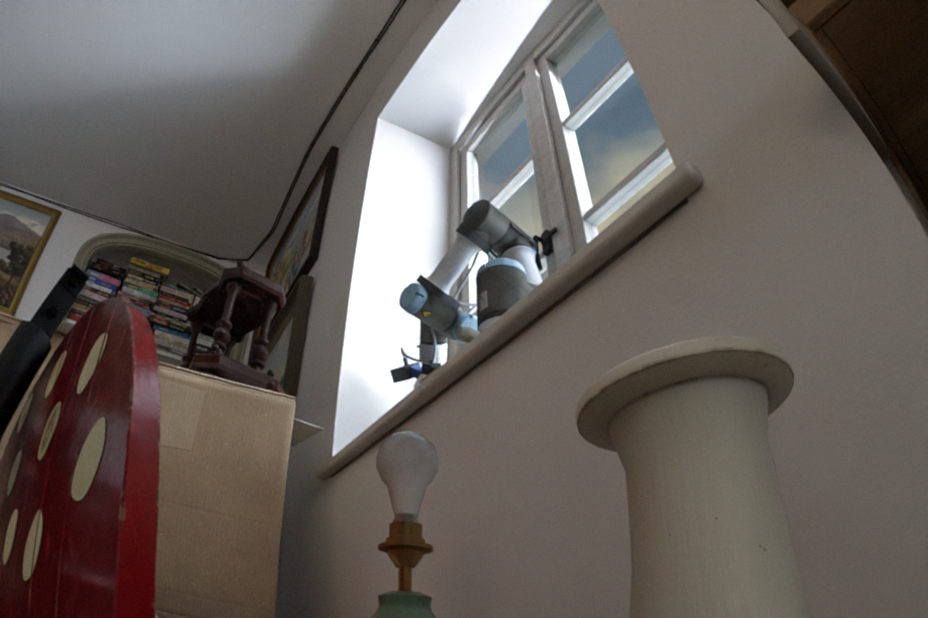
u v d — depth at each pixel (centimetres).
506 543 63.9
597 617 48.2
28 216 239.2
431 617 44.0
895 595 25.3
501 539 64.9
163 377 94.3
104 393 29.3
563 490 58.7
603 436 29.6
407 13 191.4
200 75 206.2
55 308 52.3
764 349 23.5
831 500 32.8
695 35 59.4
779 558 20.0
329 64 209.1
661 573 21.5
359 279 155.8
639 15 71.1
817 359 37.5
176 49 193.2
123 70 196.6
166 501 83.8
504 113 184.5
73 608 19.3
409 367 135.2
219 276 299.1
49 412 40.4
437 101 190.7
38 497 31.6
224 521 87.3
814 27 34.5
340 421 131.9
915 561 25.0
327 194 222.8
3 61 173.8
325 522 118.5
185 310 282.4
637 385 25.0
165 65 198.9
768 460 23.3
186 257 292.0
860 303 35.0
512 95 179.2
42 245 238.6
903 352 30.8
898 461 28.9
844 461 32.9
